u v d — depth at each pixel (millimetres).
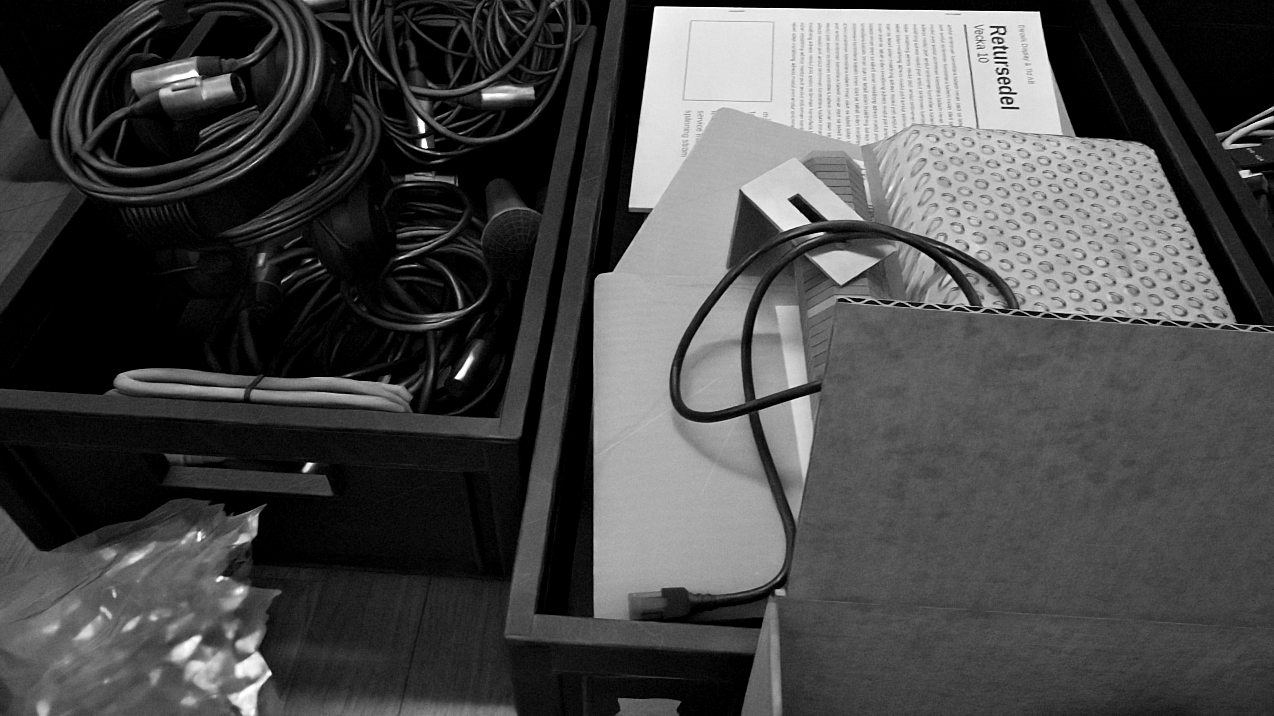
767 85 703
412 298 688
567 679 430
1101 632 322
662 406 490
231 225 527
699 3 794
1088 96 761
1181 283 506
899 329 253
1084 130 765
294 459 476
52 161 830
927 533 295
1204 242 583
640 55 833
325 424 456
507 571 545
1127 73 695
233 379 529
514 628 387
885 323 252
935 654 340
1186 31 807
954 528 293
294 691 515
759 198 509
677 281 548
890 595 314
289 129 490
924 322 251
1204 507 282
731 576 433
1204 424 264
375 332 664
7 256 746
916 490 285
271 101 502
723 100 698
